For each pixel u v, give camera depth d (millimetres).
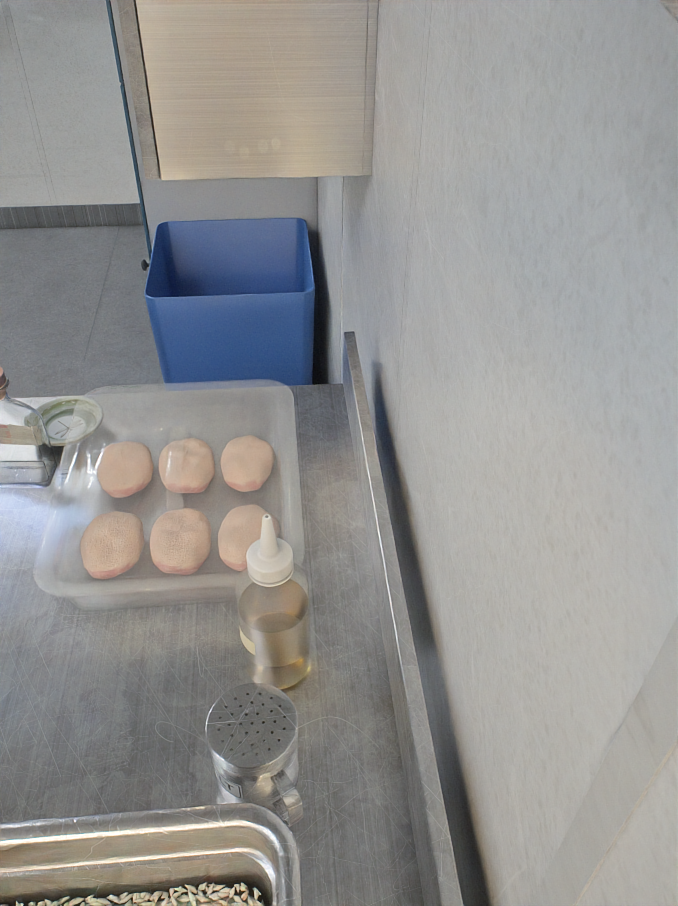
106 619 782
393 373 904
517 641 463
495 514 497
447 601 663
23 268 3124
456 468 602
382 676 737
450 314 595
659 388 274
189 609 792
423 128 659
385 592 725
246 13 863
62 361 2648
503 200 445
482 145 483
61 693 720
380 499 794
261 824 488
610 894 342
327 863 612
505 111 433
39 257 3193
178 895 523
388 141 851
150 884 526
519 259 422
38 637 765
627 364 299
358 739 689
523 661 453
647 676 292
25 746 681
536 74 381
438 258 627
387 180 873
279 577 633
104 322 2833
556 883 410
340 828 632
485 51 466
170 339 1862
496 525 496
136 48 878
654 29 265
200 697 719
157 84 904
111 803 645
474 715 585
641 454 291
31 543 856
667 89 258
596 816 350
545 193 377
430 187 644
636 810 311
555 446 382
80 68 2982
